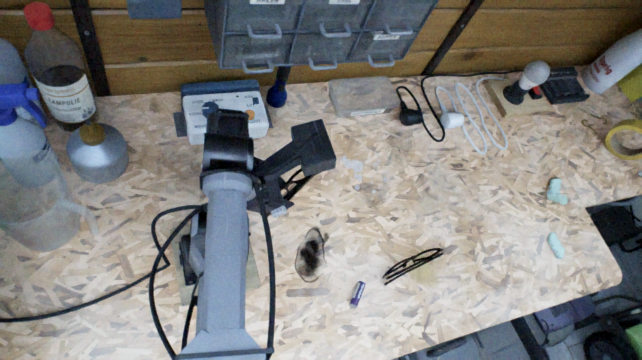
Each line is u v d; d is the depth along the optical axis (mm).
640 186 1136
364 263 833
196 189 817
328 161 572
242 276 435
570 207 1037
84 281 694
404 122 1008
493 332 1513
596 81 1252
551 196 1011
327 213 863
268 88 975
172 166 827
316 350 735
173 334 691
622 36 1267
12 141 640
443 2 917
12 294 661
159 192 796
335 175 911
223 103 863
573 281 937
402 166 967
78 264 704
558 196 1007
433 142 1024
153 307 512
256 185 505
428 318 813
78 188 762
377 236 868
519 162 1065
